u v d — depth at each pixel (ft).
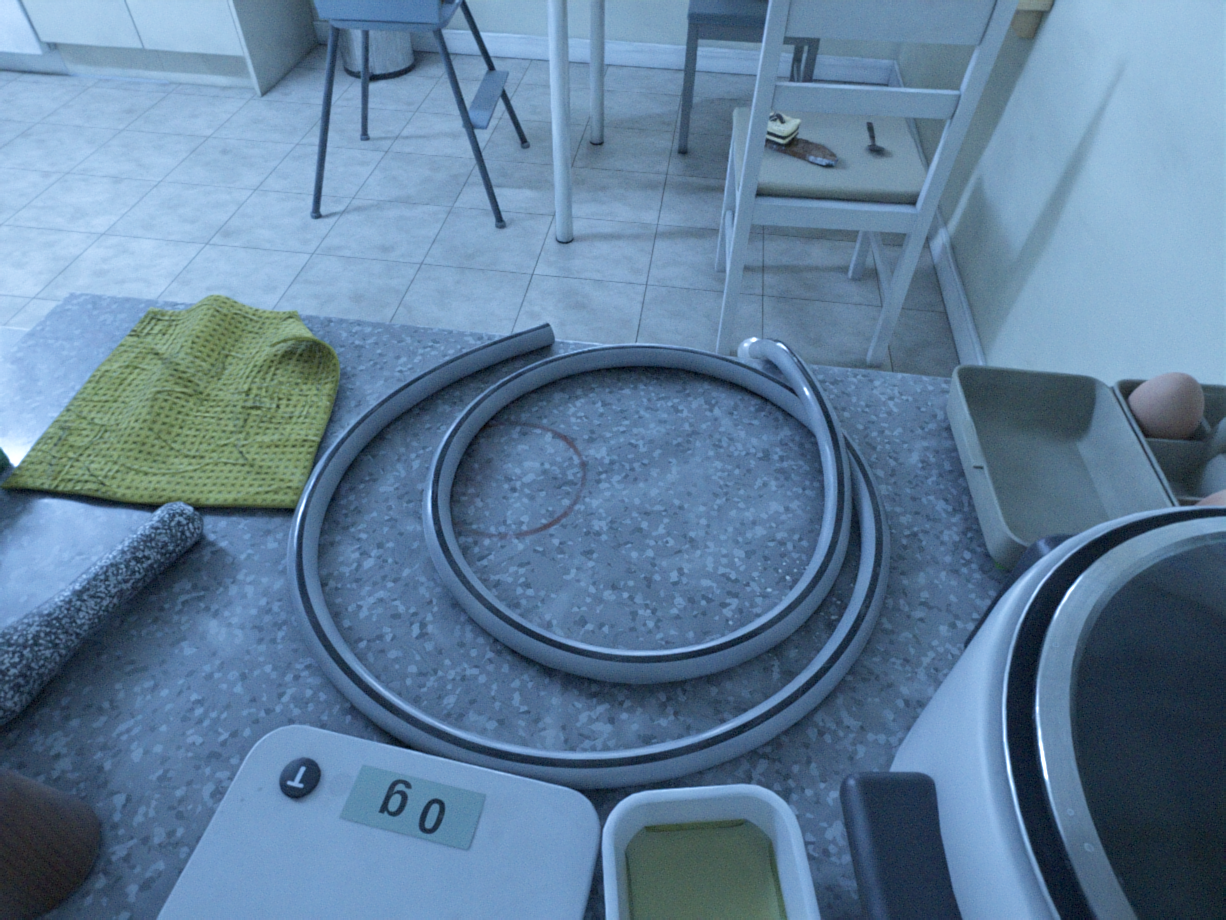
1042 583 0.873
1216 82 3.691
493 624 1.369
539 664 1.370
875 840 0.804
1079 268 4.813
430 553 1.488
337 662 1.306
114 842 1.160
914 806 0.828
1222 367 3.433
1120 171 4.461
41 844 1.044
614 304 7.081
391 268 7.408
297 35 10.629
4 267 7.306
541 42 10.780
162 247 7.582
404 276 7.322
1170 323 3.839
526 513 1.601
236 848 1.103
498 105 9.927
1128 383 1.744
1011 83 6.261
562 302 7.087
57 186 8.344
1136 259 4.199
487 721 1.298
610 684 1.347
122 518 1.574
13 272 7.254
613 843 1.076
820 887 1.136
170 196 8.244
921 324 6.959
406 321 6.856
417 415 1.791
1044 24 5.744
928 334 6.862
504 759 1.200
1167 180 3.996
